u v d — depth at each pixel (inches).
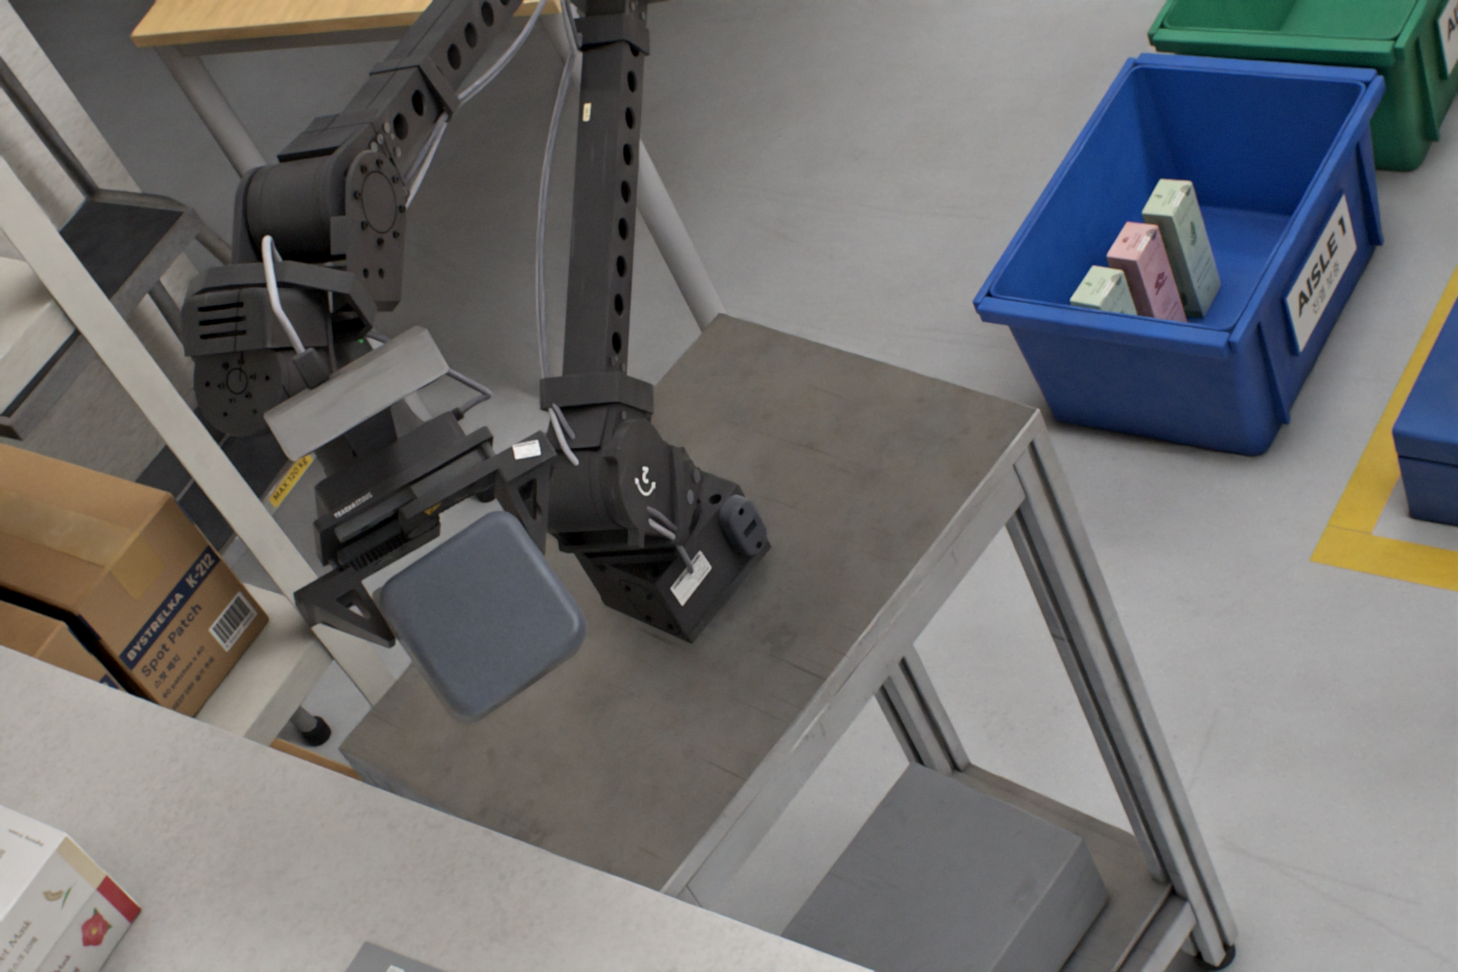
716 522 60.54
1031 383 105.67
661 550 59.58
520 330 123.20
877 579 60.14
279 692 77.43
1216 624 92.17
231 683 78.41
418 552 113.84
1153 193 101.09
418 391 122.91
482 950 48.79
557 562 65.26
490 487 113.93
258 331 44.07
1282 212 106.45
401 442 46.19
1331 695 87.73
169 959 52.03
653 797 57.90
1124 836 80.43
